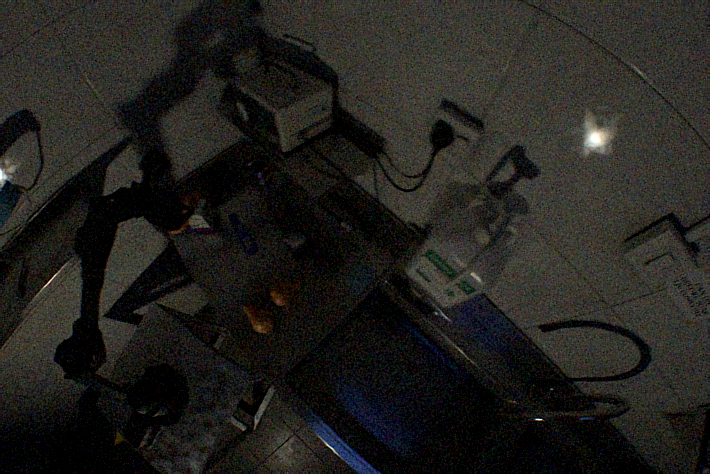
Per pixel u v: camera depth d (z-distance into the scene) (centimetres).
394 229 76.6
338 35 42.2
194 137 67.7
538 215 37.6
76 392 77.4
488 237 37.0
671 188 17.3
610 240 28.4
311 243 80.6
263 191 88.5
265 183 89.2
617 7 11.7
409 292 76.0
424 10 28.0
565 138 26.4
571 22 16.5
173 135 61.2
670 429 27.6
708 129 10.5
